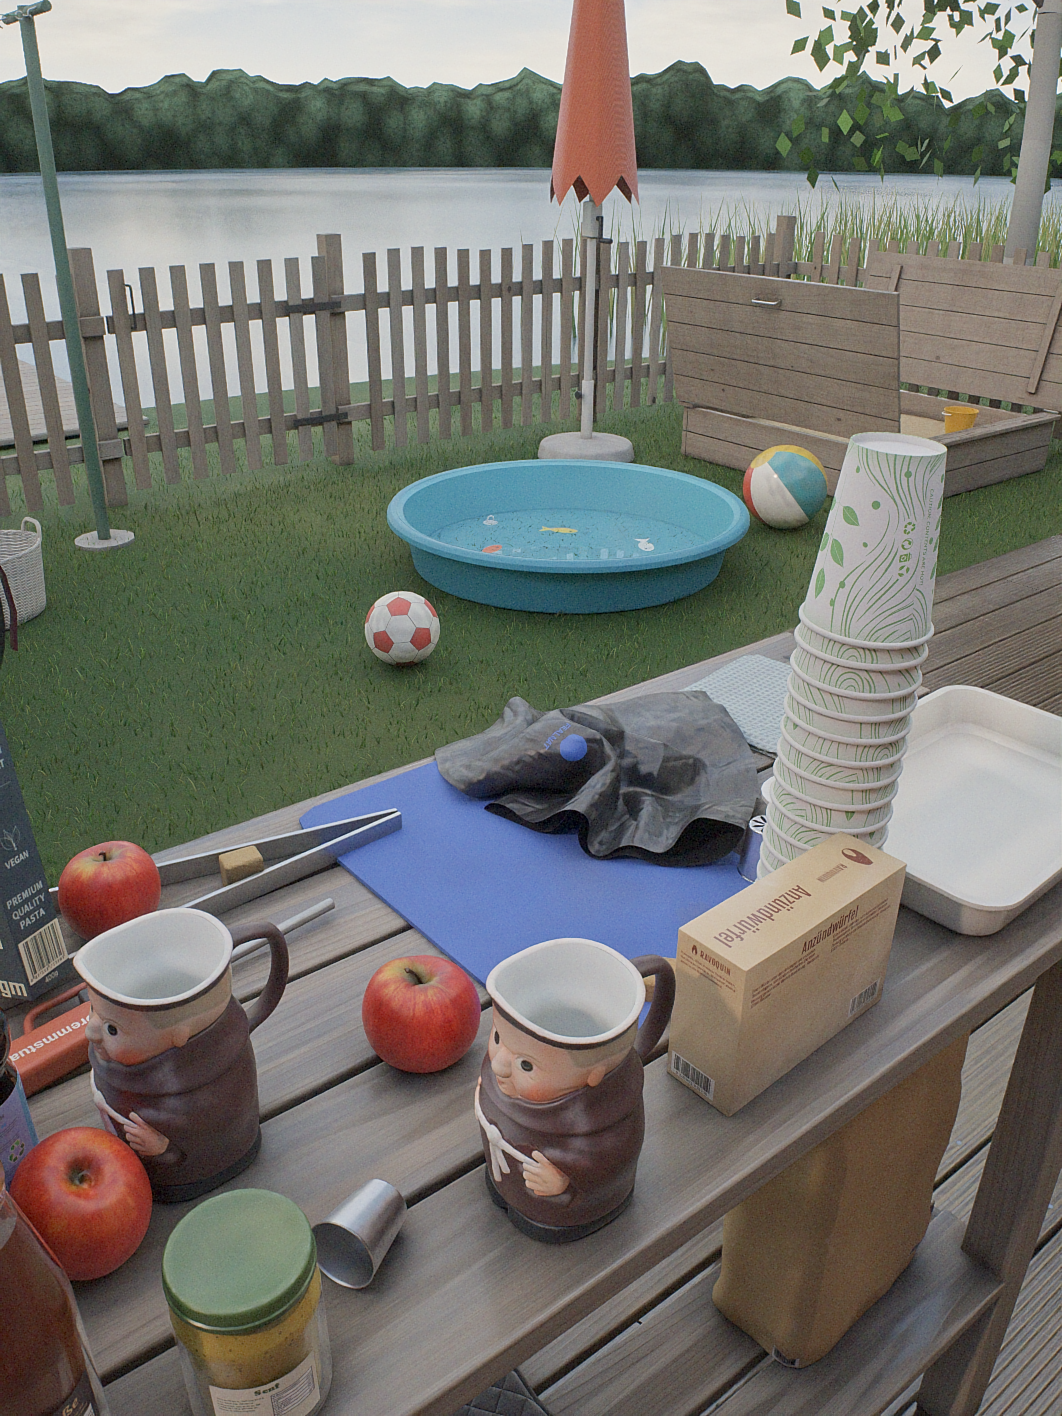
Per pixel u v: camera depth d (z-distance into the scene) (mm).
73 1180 511
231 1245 445
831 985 653
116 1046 529
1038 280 5119
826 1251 974
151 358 4435
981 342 5354
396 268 4953
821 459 4734
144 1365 491
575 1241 552
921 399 5575
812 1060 664
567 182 4658
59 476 4378
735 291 4639
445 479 4263
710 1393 1039
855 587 637
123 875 737
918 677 678
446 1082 648
